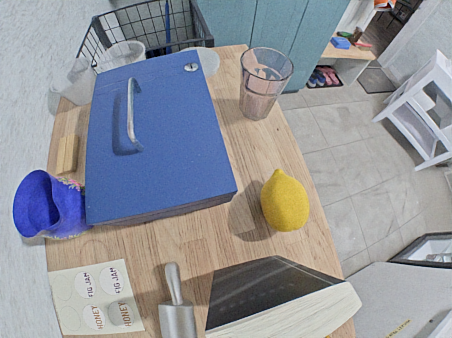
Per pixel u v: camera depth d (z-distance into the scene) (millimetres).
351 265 1061
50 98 328
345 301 96
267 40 916
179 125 230
